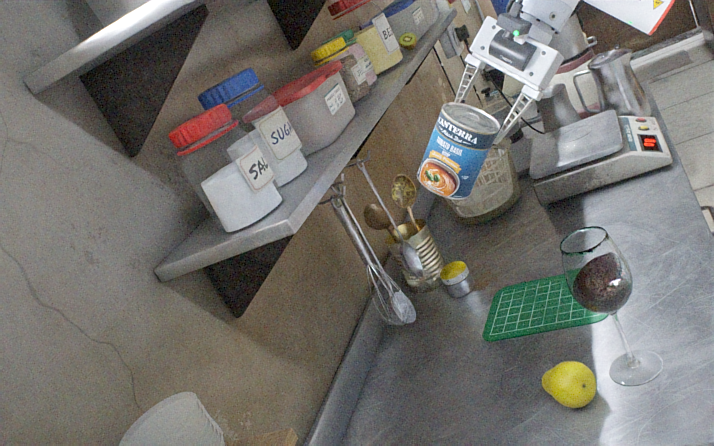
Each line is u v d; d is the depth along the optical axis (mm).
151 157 959
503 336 1180
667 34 4806
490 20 912
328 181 921
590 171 1496
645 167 1460
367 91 1291
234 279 973
